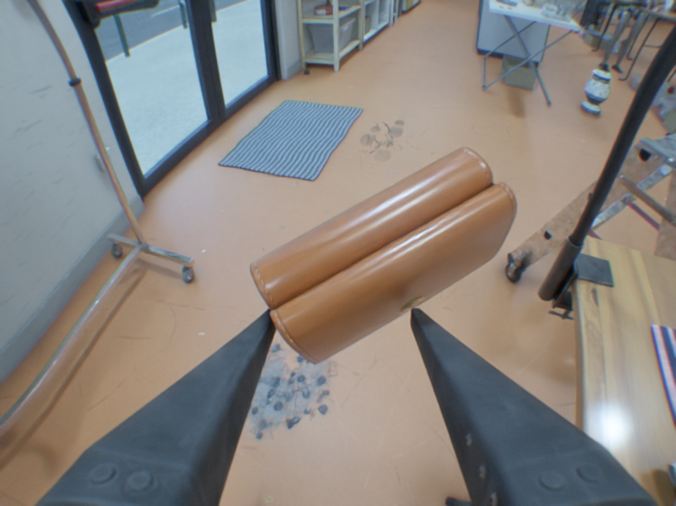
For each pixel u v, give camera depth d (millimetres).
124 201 1230
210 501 62
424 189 135
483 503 61
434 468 956
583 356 382
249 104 2591
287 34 2687
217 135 2272
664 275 460
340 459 983
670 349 371
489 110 2525
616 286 449
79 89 887
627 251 496
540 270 1465
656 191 1908
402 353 1224
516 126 2366
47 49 997
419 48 3622
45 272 1215
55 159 1153
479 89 2816
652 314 413
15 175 1007
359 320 138
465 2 6677
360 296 125
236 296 1391
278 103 2578
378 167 1970
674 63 258
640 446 299
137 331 1270
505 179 1911
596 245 505
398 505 884
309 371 1181
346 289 124
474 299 1371
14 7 901
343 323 133
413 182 139
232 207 1755
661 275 460
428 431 1036
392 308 147
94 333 1252
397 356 1217
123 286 1419
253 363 109
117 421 1019
